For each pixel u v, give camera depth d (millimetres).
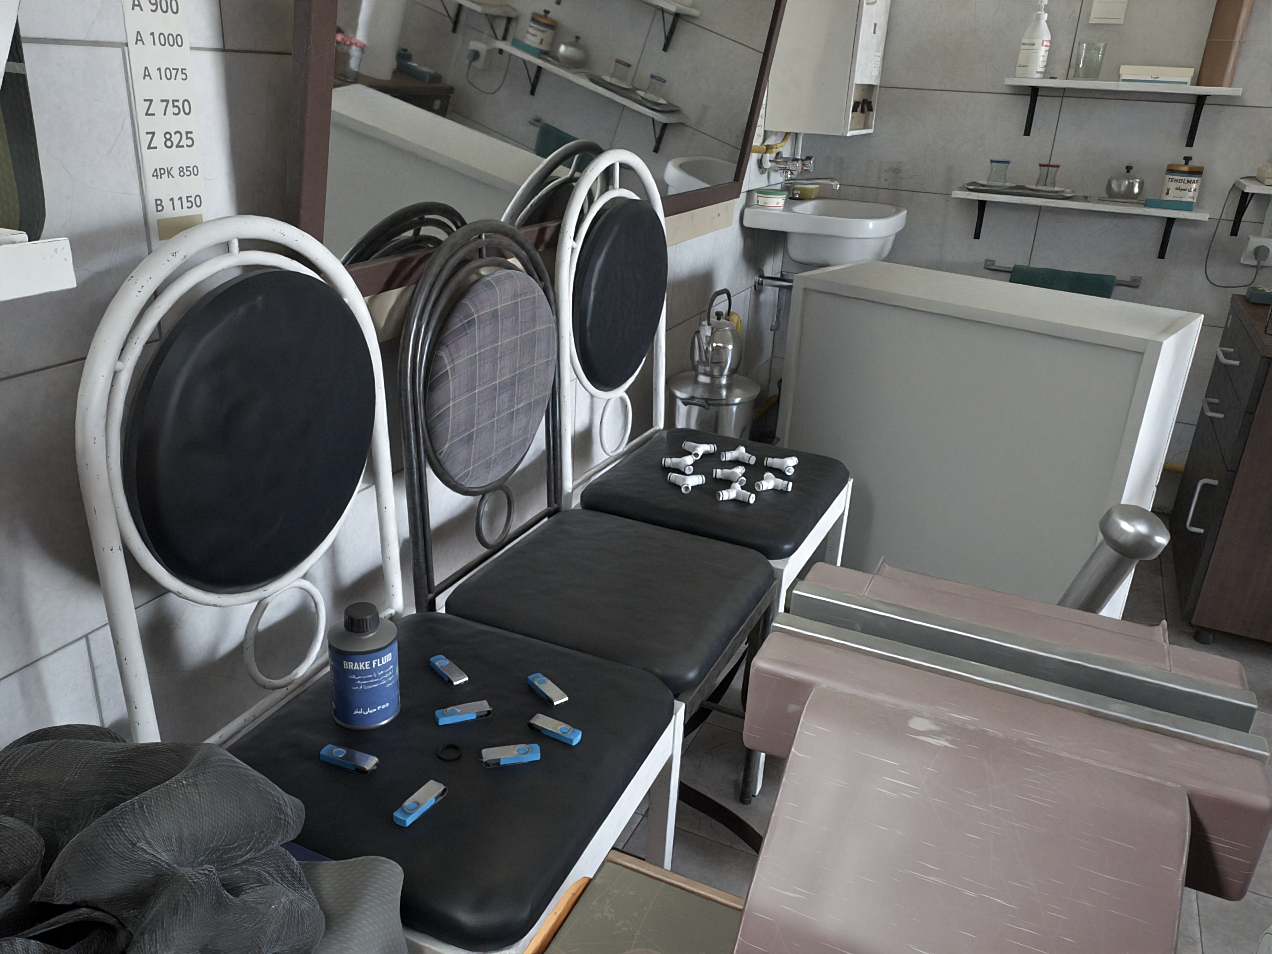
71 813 762
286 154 1168
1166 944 209
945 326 2032
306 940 733
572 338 1640
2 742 982
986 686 262
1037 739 241
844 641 276
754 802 1712
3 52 361
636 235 1703
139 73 970
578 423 2060
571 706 1111
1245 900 1557
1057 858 222
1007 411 1996
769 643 275
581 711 1104
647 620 1312
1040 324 1894
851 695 257
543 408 1535
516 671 1170
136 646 921
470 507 1725
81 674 1051
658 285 1844
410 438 1266
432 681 1143
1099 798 226
